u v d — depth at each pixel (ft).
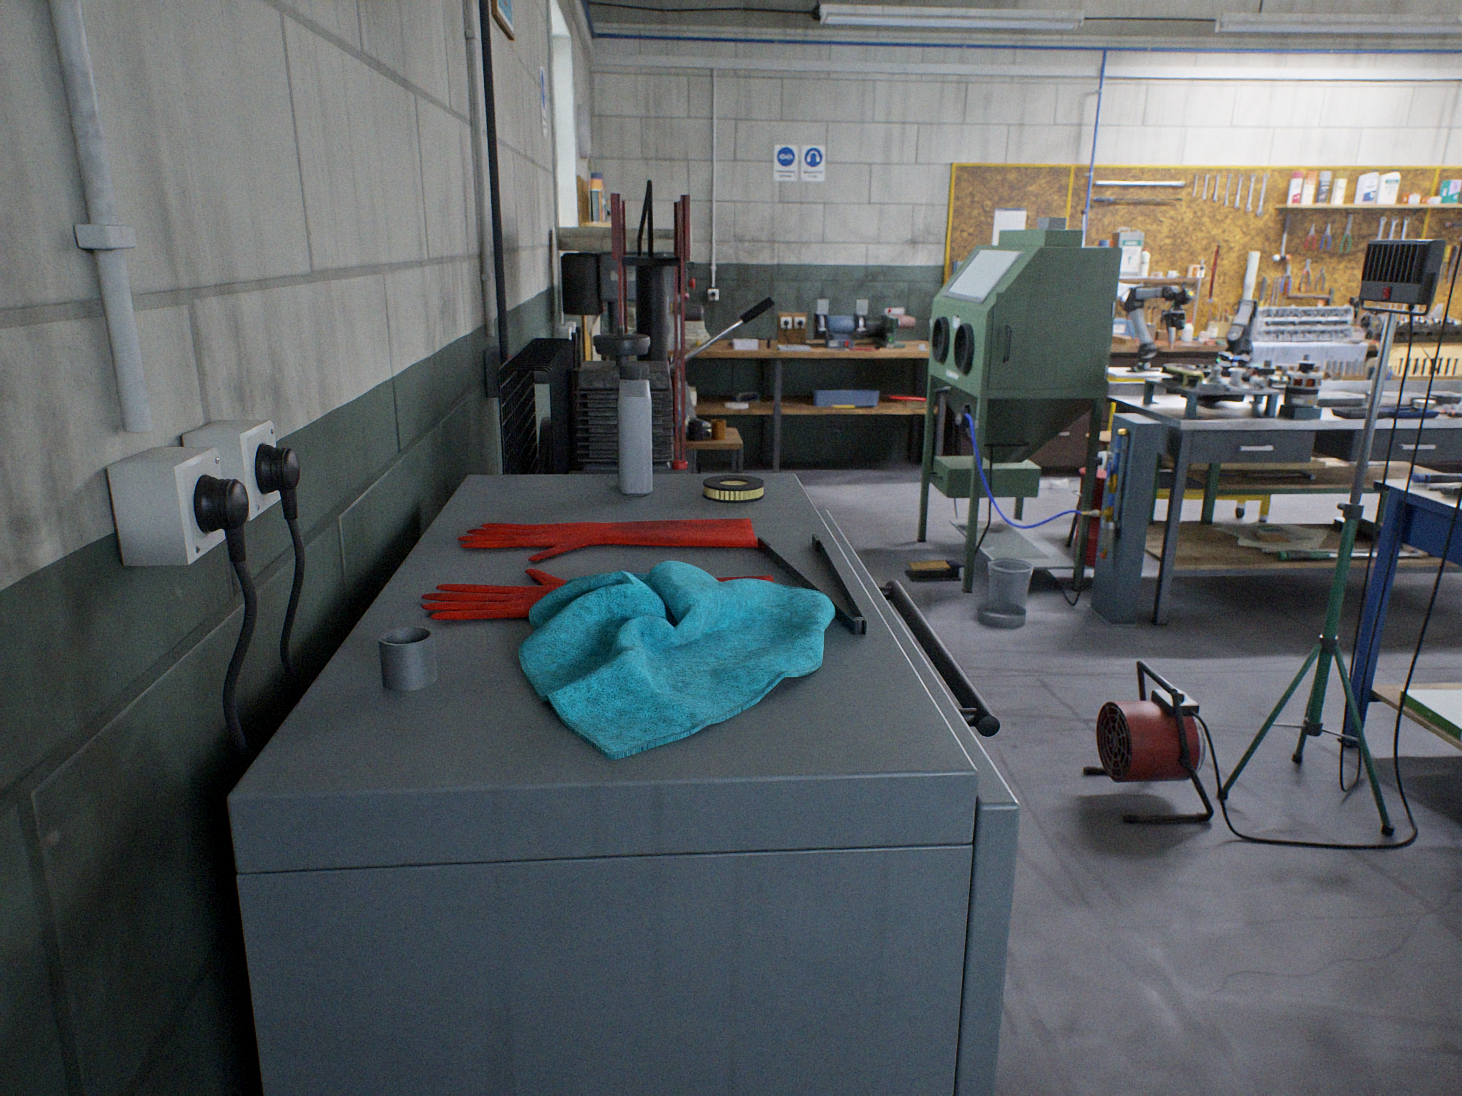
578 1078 2.567
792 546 4.135
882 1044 2.617
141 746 2.339
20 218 1.924
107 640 2.196
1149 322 24.010
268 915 2.366
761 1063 2.602
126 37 2.331
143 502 2.202
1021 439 15.542
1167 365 14.592
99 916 2.166
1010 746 10.843
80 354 2.112
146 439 2.374
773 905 2.476
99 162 2.095
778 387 21.483
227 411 2.814
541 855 2.384
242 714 2.898
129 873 2.285
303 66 3.513
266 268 3.119
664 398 6.433
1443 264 24.173
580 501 4.780
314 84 3.623
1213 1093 6.541
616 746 2.477
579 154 17.959
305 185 3.498
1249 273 23.676
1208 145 23.072
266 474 2.614
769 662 2.875
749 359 23.522
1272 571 14.227
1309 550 14.669
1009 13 20.161
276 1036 2.457
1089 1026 7.049
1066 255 14.187
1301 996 7.385
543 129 11.538
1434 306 24.489
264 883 2.342
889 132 22.408
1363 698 10.822
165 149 2.495
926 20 20.010
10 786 1.873
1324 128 23.194
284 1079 2.492
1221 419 13.547
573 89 16.711
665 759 2.448
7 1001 1.873
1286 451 13.733
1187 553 14.629
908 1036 2.617
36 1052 1.959
